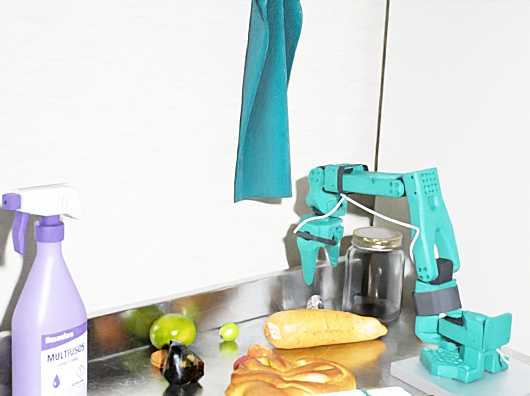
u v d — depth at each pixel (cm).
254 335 144.7
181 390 125.6
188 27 138.8
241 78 146.9
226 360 135.4
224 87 145.2
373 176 137.1
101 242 136.9
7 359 124.7
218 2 141.3
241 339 142.9
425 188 131.9
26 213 109.4
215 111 145.0
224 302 146.5
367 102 165.4
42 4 123.8
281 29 142.2
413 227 130.8
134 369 131.1
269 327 139.2
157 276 144.4
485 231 150.4
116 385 126.1
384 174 139.0
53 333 112.6
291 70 146.4
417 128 157.7
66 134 129.8
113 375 129.0
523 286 146.5
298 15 143.9
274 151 145.0
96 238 136.2
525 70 141.8
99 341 133.3
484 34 146.2
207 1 140.0
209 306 144.7
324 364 122.6
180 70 139.5
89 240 135.5
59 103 128.2
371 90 165.5
